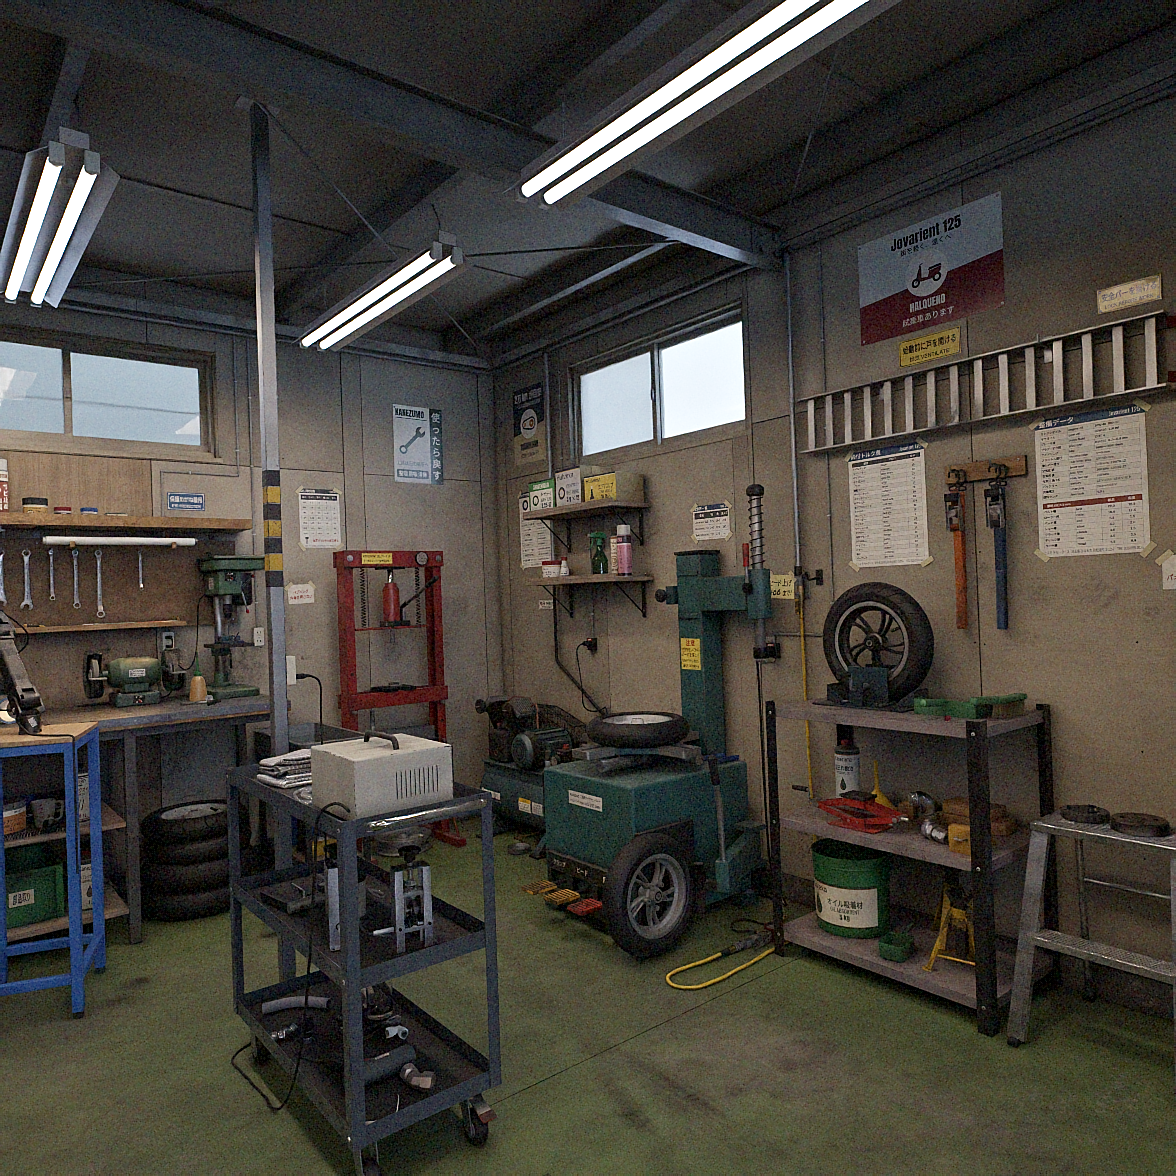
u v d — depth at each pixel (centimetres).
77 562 360.3
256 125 251.2
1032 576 262.2
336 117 218.6
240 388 406.8
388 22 220.3
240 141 274.1
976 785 232.2
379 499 450.3
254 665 407.3
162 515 383.1
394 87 229.9
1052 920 255.8
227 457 402.2
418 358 467.3
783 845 339.6
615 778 314.1
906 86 256.1
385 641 450.2
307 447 426.6
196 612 389.5
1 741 256.6
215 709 334.5
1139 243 237.6
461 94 252.9
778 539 337.9
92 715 324.7
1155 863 238.1
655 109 203.6
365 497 445.4
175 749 384.4
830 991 260.2
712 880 295.7
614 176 236.6
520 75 244.7
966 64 241.7
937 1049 225.8
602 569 423.5
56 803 340.8
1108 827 224.2
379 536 449.7
